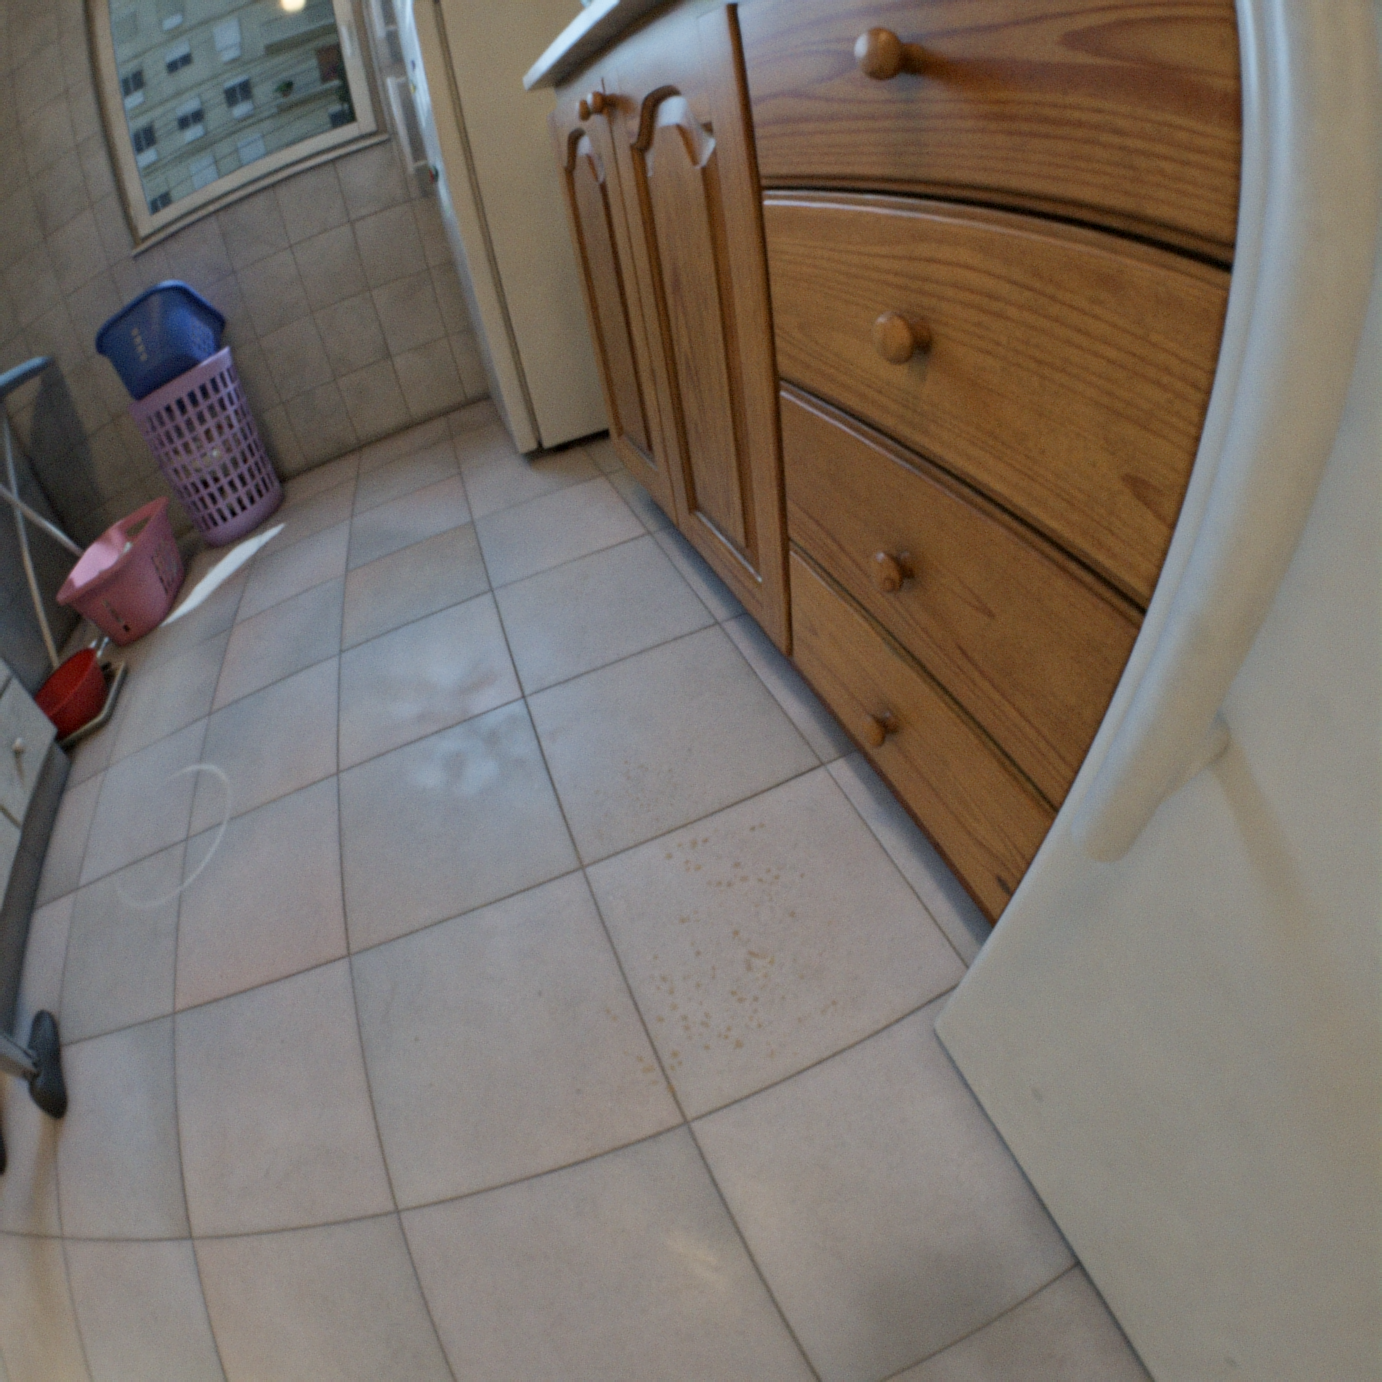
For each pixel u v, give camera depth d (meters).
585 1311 0.403
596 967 0.655
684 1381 0.349
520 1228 0.463
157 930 0.715
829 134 0.294
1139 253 0.179
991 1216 0.422
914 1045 0.554
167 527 1.417
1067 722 0.344
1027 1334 0.330
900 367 0.359
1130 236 0.190
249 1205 0.455
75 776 0.985
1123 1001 0.253
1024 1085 0.377
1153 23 0.097
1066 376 0.247
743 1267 0.427
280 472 1.869
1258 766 0.156
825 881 0.695
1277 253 0.059
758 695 0.900
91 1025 0.597
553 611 1.095
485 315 1.245
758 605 0.787
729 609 1.038
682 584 1.101
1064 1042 0.315
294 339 1.610
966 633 0.413
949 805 0.518
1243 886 0.171
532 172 1.058
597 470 1.466
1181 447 0.205
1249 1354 0.138
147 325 1.080
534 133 0.996
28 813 0.821
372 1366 0.341
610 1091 0.559
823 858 0.715
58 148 0.708
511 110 0.939
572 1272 0.432
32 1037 0.530
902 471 0.408
